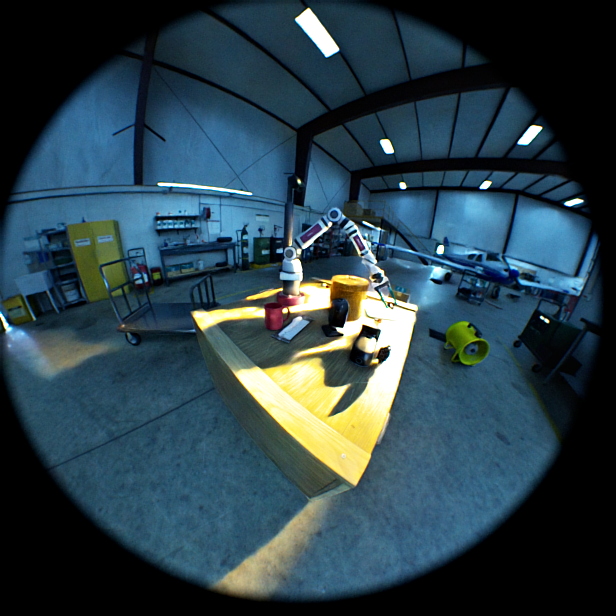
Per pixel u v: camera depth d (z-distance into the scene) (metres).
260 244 4.847
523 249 6.088
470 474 0.418
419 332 1.931
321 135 5.839
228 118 3.485
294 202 6.806
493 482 0.324
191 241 3.545
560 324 0.739
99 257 1.952
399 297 1.699
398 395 1.055
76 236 1.522
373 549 0.252
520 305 3.441
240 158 4.433
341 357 0.521
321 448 0.241
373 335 0.553
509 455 0.401
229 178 4.467
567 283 3.930
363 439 0.266
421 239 11.427
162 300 2.417
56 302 1.584
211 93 2.724
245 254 4.532
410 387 1.115
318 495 0.327
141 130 1.822
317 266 5.888
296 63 2.239
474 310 2.763
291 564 0.224
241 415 0.599
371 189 12.870
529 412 0.573
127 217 2.376
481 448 0.522
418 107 3.129
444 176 7.268
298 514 0.414
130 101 1.568
